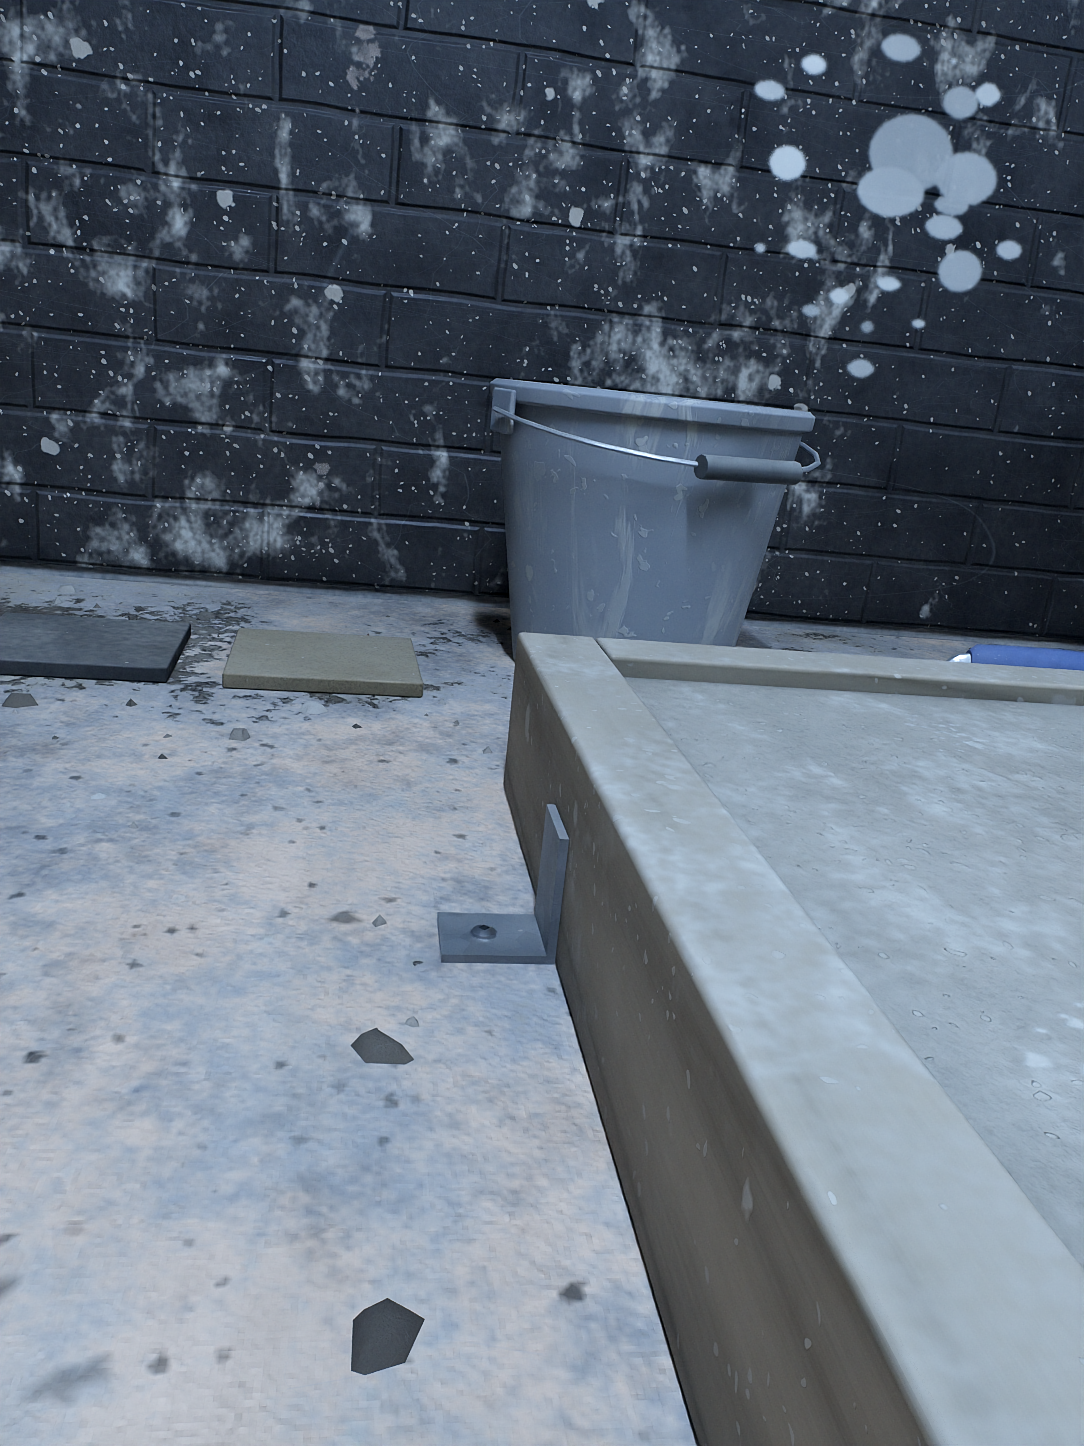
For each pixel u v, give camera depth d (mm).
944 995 325
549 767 537
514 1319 308
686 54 1092
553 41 1072
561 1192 358
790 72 1110
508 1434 275
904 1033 303
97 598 1084
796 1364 220
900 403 1229
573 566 903
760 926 328
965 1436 170
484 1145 376
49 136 1036
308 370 1130
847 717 608
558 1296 317
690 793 431
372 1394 281
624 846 382
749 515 899
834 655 700
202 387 1121
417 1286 316
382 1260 323
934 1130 243
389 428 1159
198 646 952
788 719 592
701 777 488
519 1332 304
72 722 736
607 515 875
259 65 1042
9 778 636
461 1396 283
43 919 489
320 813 633
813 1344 213
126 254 1074
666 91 1099
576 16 1068
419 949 498
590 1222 347
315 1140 370
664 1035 322
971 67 1133
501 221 1114
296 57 1045
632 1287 323
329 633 992
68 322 1085
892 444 1241
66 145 1040
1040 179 1177
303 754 723
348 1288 312
